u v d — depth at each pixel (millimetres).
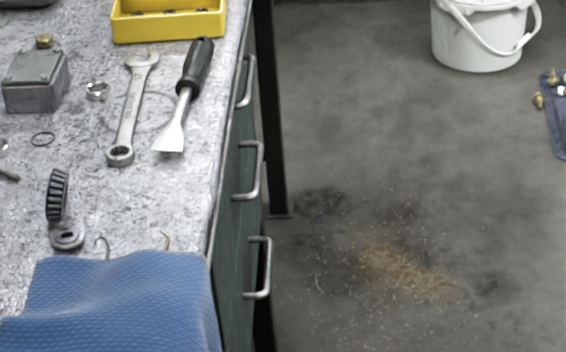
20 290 772
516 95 2805
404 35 3068
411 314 2066
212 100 1026
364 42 3022
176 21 1114
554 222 2341
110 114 994
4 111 989
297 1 3233
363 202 2373
